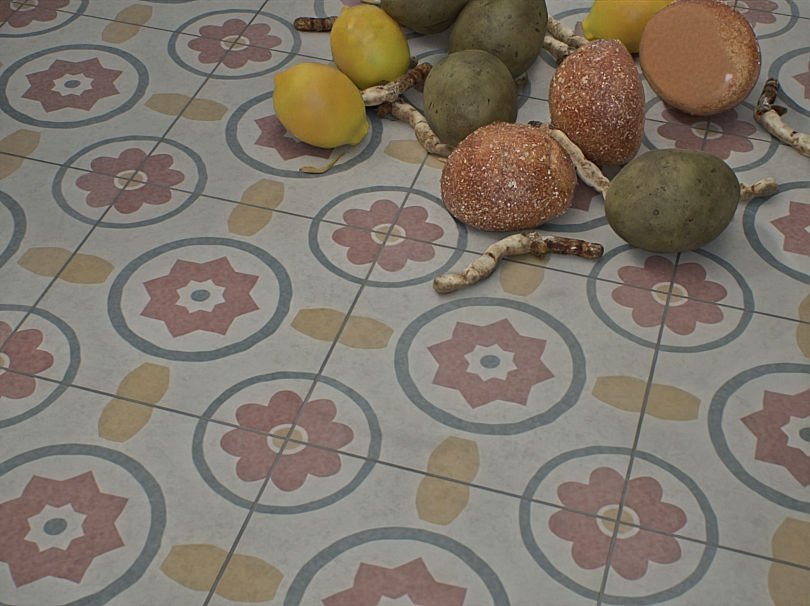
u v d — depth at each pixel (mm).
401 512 726
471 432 771
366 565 700
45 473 742
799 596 690
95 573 692
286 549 706
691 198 849
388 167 963
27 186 937
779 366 818
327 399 789
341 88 942
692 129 1007
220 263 879
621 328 840
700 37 986
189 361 810
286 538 712
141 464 748
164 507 726
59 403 782
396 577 694
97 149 972
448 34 1103
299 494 734
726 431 776
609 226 917
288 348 821
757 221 925
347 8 1021
